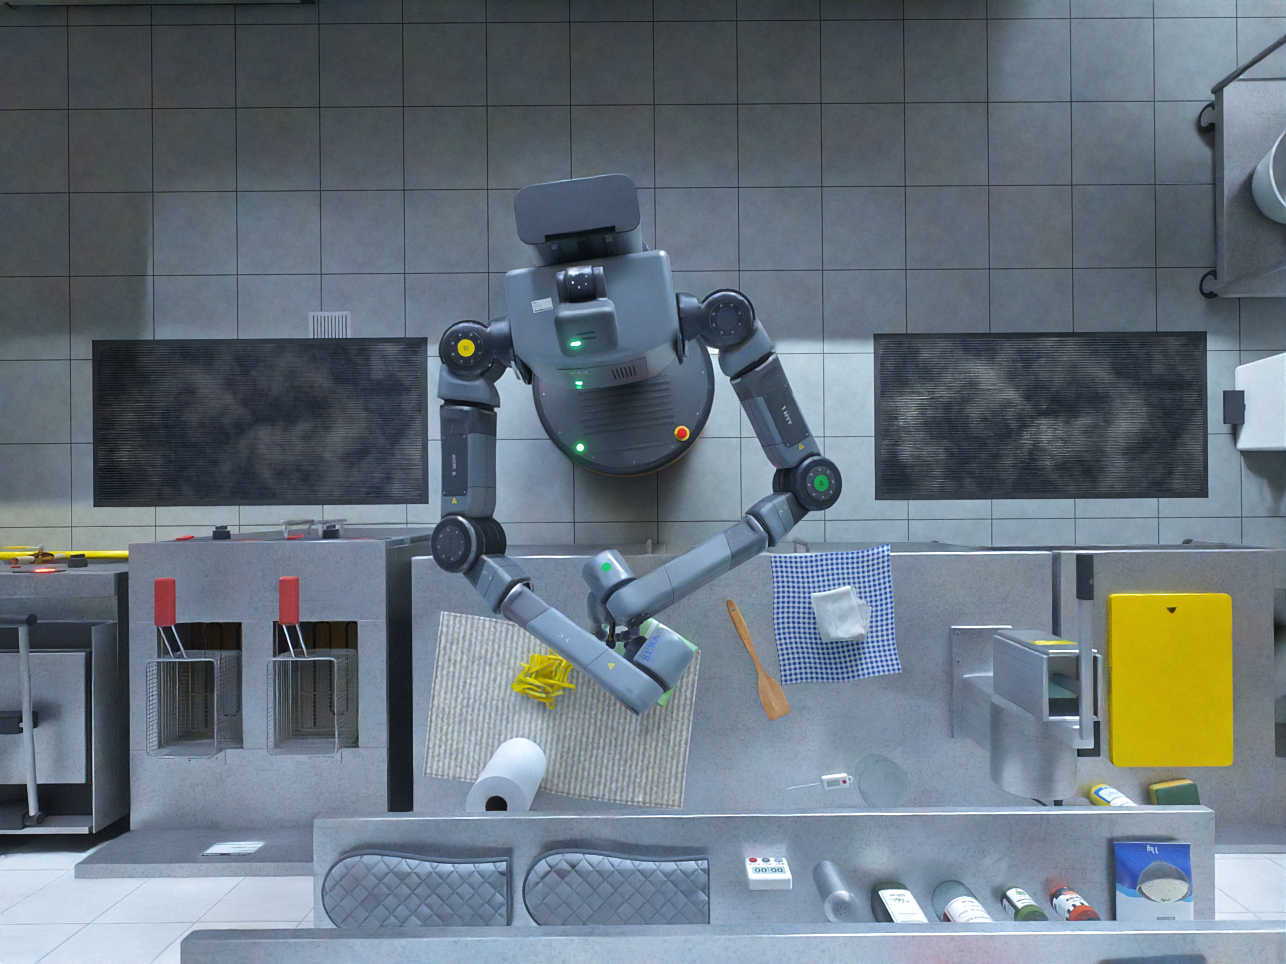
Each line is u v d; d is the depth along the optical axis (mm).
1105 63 2585
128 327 2585
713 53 2585
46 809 1675
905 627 1685
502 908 1141
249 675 1685
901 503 2585
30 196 2585
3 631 1685
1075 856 1165
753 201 2585
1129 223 2585
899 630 1685
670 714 1681
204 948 845
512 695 1679
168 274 2585
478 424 1305
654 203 2587
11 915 1392
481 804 1451
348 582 1685
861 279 2585
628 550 2157
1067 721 1320
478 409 1303
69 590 1685
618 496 2585
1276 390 2399
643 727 1681
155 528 2587
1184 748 1670
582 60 2585
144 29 2585
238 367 2579
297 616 1567
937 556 1685
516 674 1681
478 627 1681
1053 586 1717
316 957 845
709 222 2585
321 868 1165
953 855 1165
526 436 2585
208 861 1533
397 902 1138
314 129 2585
